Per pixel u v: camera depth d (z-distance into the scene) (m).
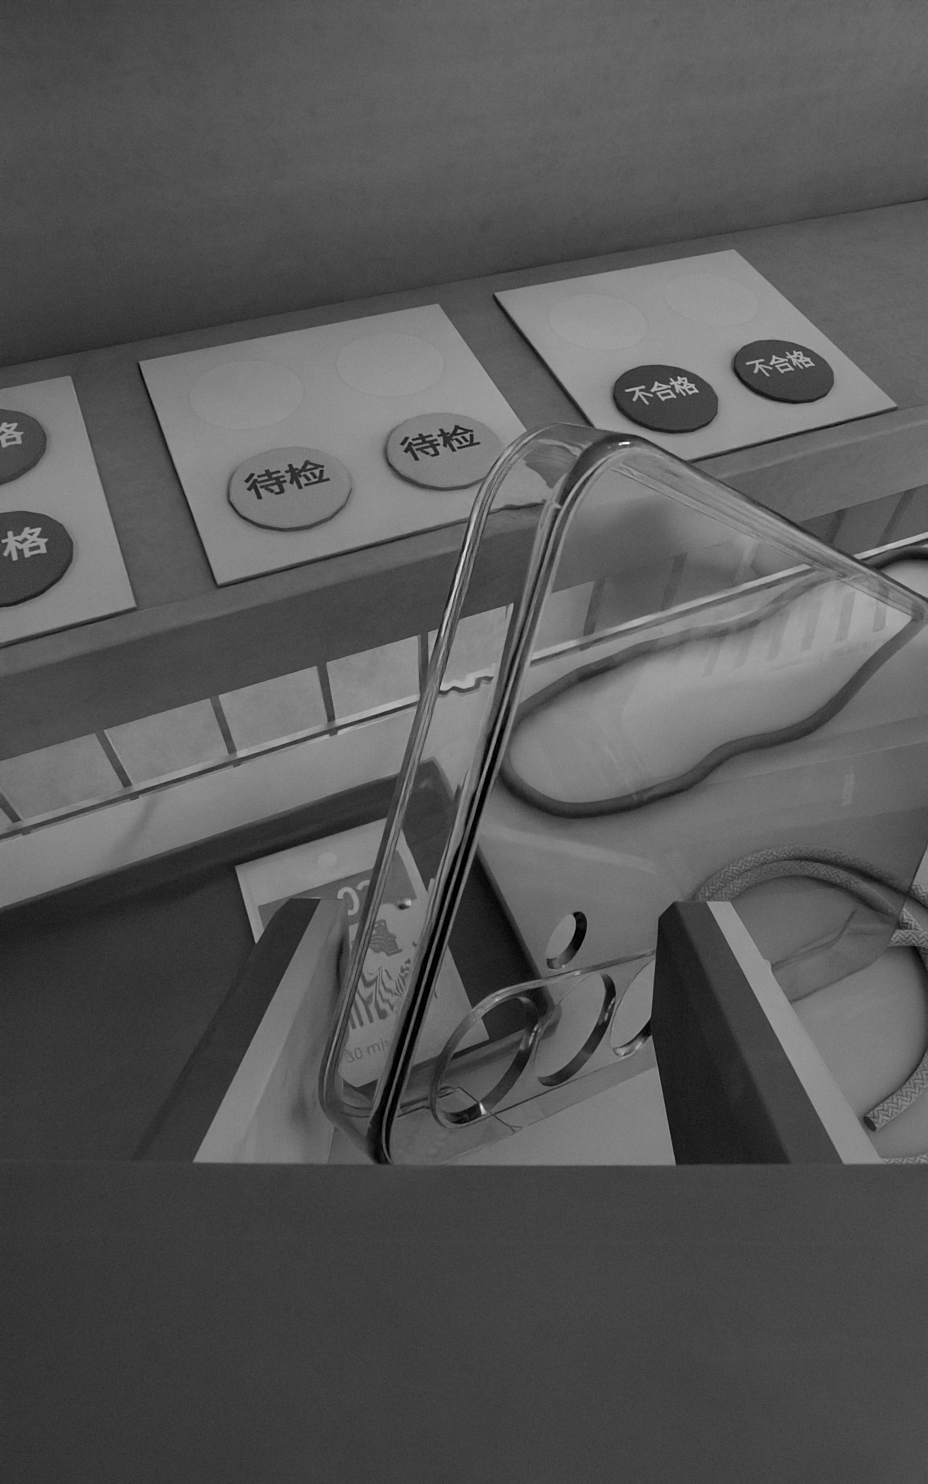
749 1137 0.073
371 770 0.401
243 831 0.361
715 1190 0.051
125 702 0.165
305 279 0.223
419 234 0.226
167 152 0.189
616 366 0.221
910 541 0.564
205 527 0.181
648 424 0.207
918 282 0.256
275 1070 0.080
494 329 0.229
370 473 0.193
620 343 0.227
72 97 0.175
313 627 0.171
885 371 0.230
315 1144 0.097
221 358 0.213
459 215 0.227
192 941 0.349
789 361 0.225
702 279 0.247
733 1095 0.079
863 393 0.222
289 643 0.171
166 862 0.355
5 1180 0.051
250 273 0.216
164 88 0.180
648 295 0.240
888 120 0.258
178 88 0.181
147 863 0.351
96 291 0.204
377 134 0.204
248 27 0.178
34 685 0.152
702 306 0.239
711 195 0.253
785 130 0.247
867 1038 0.348
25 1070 0.318
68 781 1.267
